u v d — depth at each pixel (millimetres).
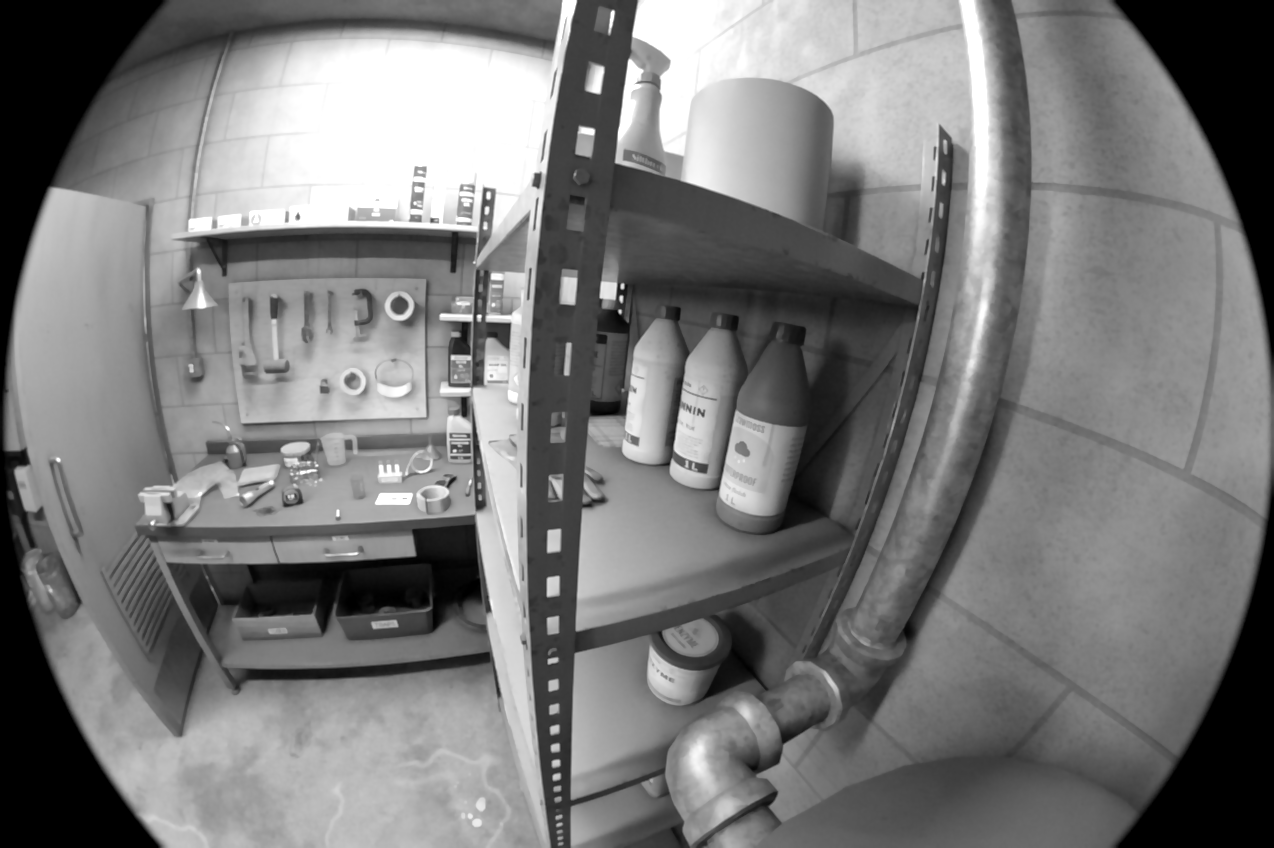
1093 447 219
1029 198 207
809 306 530
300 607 1327
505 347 1578
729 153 367
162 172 720
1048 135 204
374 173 1210
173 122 654
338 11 803
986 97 196
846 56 390
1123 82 102
